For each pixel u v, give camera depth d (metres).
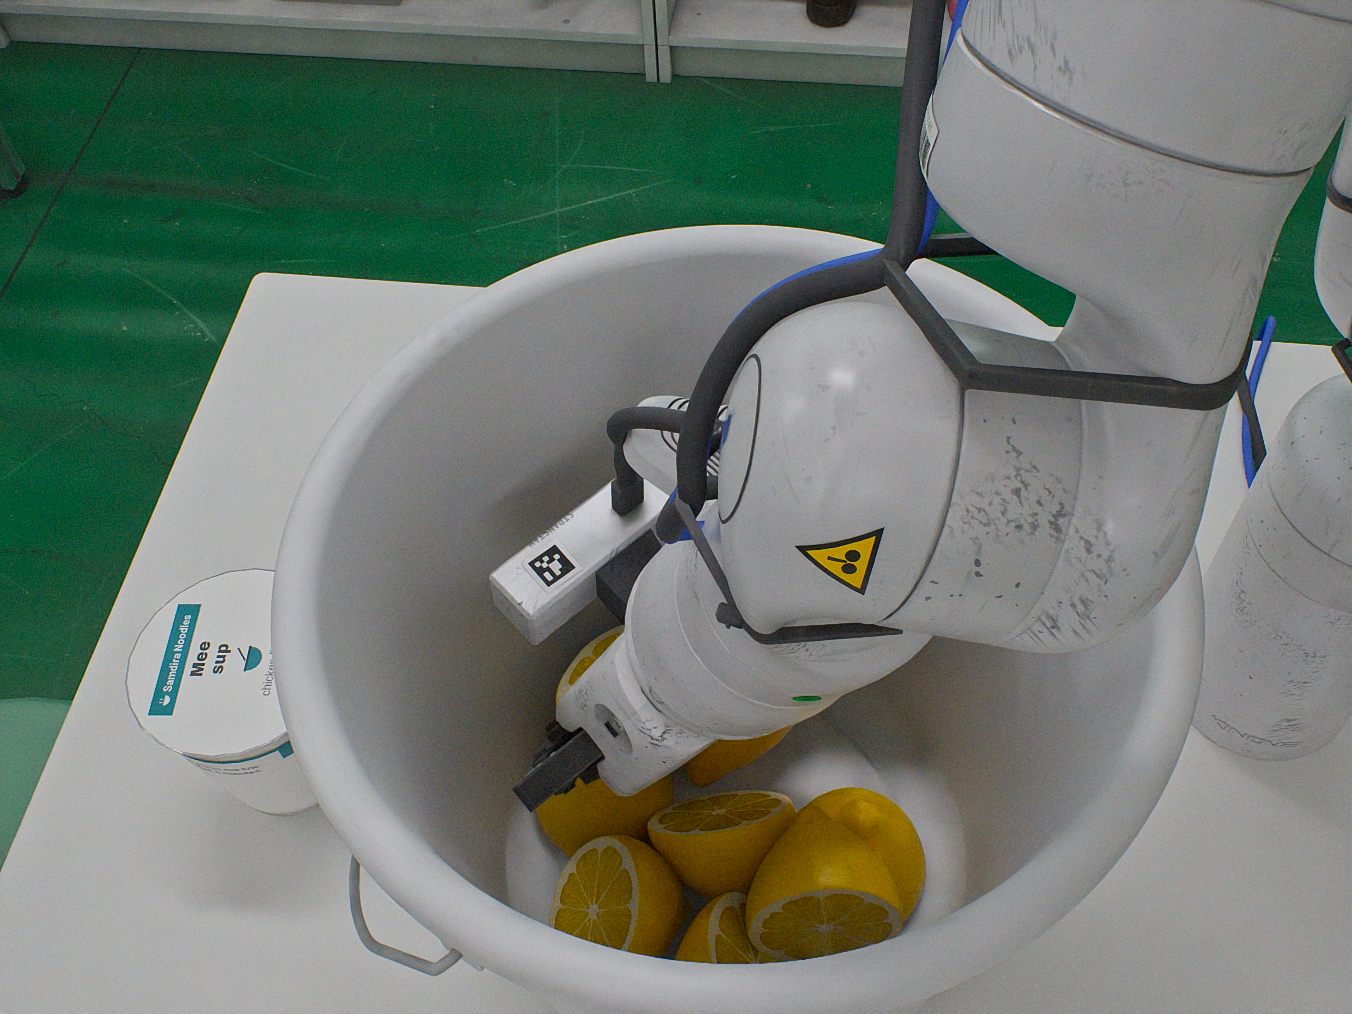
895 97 2.130
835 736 0.695
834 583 0.280
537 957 0.365
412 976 0.639
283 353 0.868
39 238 2.014
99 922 0.659
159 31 2.239
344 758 0.402
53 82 2.226
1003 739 0.590
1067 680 0.509
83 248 1.999
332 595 0.451
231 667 0.619
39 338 1.898
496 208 2.016
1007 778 0.584
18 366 1.869
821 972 0.360
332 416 0.837
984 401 0.275
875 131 2.085
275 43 2.229
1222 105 0.220
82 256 1.989
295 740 0.408
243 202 2.044
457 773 0.583
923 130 0.261
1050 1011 0.620
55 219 2.037
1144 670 0.418
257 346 0.872
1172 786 0.680
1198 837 0.664
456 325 0.500
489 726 0.625
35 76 2.237
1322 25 0.214
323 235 1.996
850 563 0.275
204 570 0.775
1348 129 0.434
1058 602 0.284
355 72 2.213
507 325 0.512
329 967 0.643
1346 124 0.435
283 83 2.204
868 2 2.128
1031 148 0.234
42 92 2.212
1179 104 0.220
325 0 2.174
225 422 0.837
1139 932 0.639
